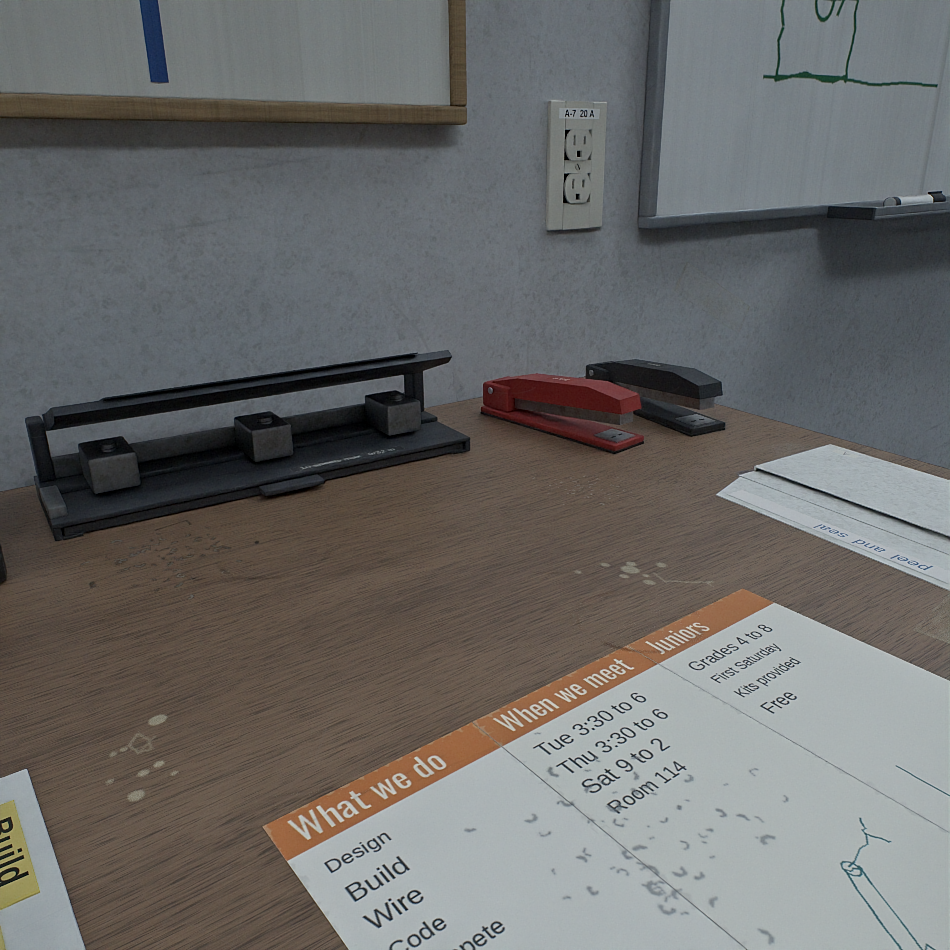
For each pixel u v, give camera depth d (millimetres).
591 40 779
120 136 582
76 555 500
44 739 342
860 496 560
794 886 269
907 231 1165
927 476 593
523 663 388
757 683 371
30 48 529
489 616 428
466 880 272
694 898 265
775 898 265
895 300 1198
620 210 859
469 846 286
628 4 791
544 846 285
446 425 733
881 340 1208
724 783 313
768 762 323
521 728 344
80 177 575
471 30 708
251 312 670
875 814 298
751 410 1081
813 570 471
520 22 732
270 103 615
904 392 1287
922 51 1045
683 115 853
